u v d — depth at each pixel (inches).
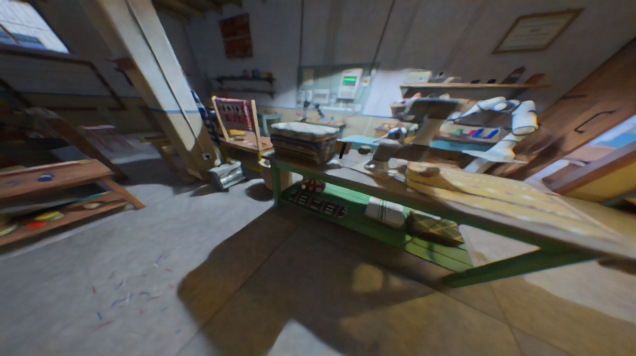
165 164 81.08
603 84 48.22
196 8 109.27
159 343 23.19
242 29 105.18
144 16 35.44
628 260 15.60
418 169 34.24
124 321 25.14
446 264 31.36
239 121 55.01
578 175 75.68
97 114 114.51
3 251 34.24
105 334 23.68
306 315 27.37
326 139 31.37
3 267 31.29
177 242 39.10
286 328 25.64
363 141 62.49
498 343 25.62
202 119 61.29
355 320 27.17
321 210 41.69
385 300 30.29
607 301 32.76
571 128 48.99
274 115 124.82
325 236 43.91
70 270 31.58
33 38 135.33
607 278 37.62
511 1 53.96
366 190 29.01
